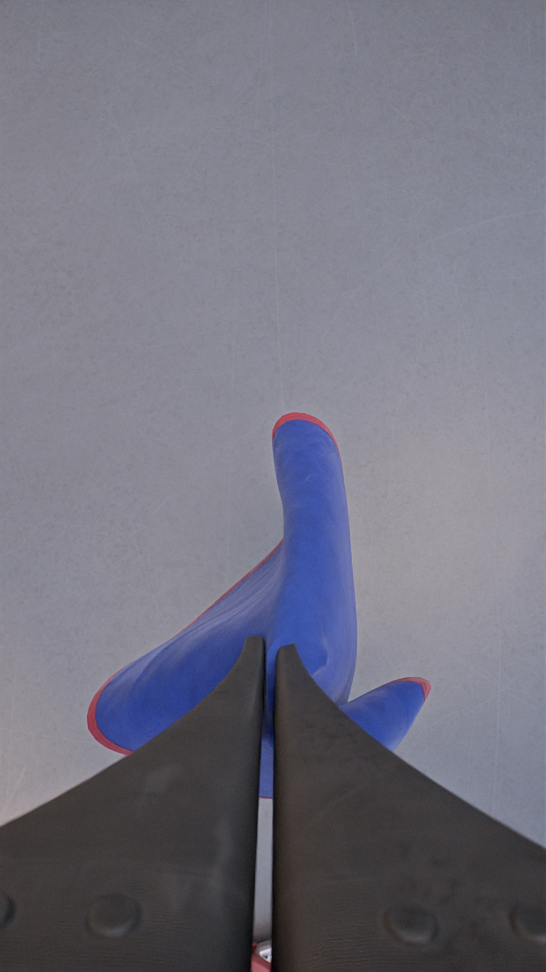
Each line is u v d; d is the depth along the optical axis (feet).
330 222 1.086
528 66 1.124
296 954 0.202
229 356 1.055
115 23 1.146
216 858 0.235
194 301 1.069
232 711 0.339
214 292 1.071
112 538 1.016
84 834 0.242
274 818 0.283
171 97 1.123
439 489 1.020
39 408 1.047
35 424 1.043
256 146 1.108
